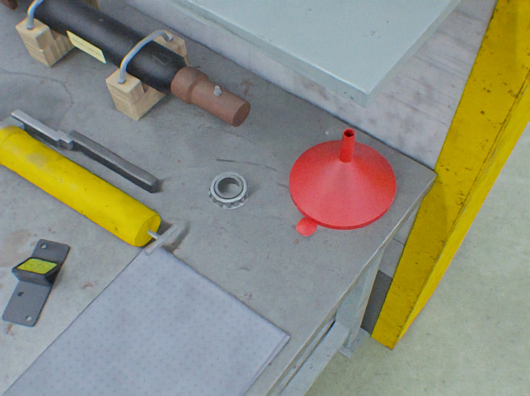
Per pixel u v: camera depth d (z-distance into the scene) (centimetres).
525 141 207.1
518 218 194.1
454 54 79.5
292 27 57.6
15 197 98.8
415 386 171.4
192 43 112.6
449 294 183.3
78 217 96.8
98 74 109.8
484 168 92.0
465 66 79.9
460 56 79.1
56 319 89.3
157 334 87.2
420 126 94.5
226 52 111.6
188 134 103.4
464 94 83.0
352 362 174.9
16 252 94.3
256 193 97.9
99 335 87.3
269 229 94.9
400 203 96.4
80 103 107.0
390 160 100.0
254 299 89.8
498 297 182.5
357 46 56.4
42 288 91.1
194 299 89.4
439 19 58.7
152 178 97.0
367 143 101.6
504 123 82.6
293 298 89.7
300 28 57.6
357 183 91.8
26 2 105.7
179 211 96.8
